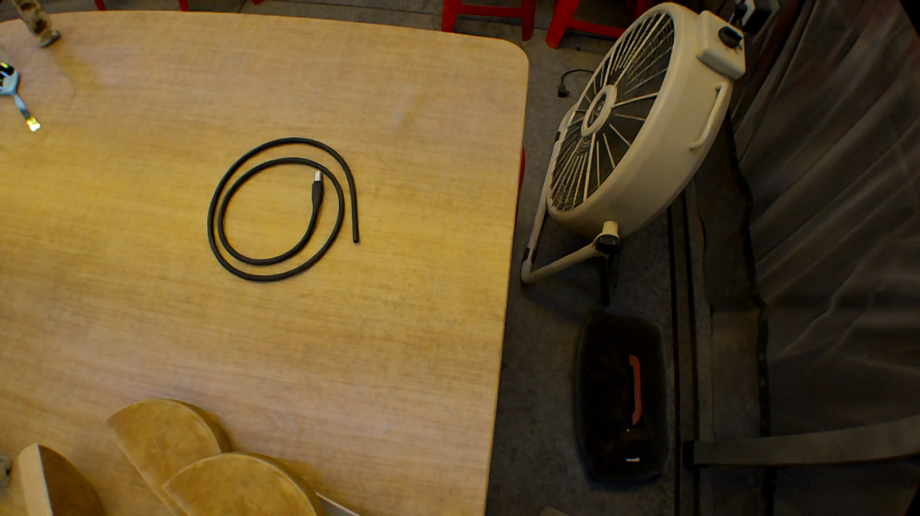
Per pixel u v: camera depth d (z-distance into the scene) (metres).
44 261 0.439
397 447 0.383
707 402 1.133
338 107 0.529
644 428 1.004
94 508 0.337
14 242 0.447
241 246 0.454
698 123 0.751
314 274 0.444
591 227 0.947
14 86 0.540
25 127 0.511
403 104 0.533
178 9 1.673
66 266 0.438
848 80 1.006
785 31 1.752
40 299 0.422
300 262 0.449
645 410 1.025
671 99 0.742
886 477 1.047
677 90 0.739
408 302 0.436
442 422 0.393
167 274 0.439
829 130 1.534
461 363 0.414
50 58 0.562
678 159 0.774
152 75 0.546
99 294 0.427
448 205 0.480
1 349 0.399
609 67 1.058
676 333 1.184
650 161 0.781
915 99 1.667
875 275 1.298
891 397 1.140
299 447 0.380
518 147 0.513
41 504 0.289
